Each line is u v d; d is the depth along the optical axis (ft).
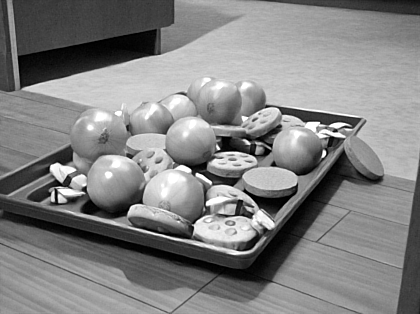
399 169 3.580
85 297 2.322
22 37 4.875
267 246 2.706
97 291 2.359
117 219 2.752
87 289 2.370
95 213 2.953
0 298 2.310
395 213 3.046
